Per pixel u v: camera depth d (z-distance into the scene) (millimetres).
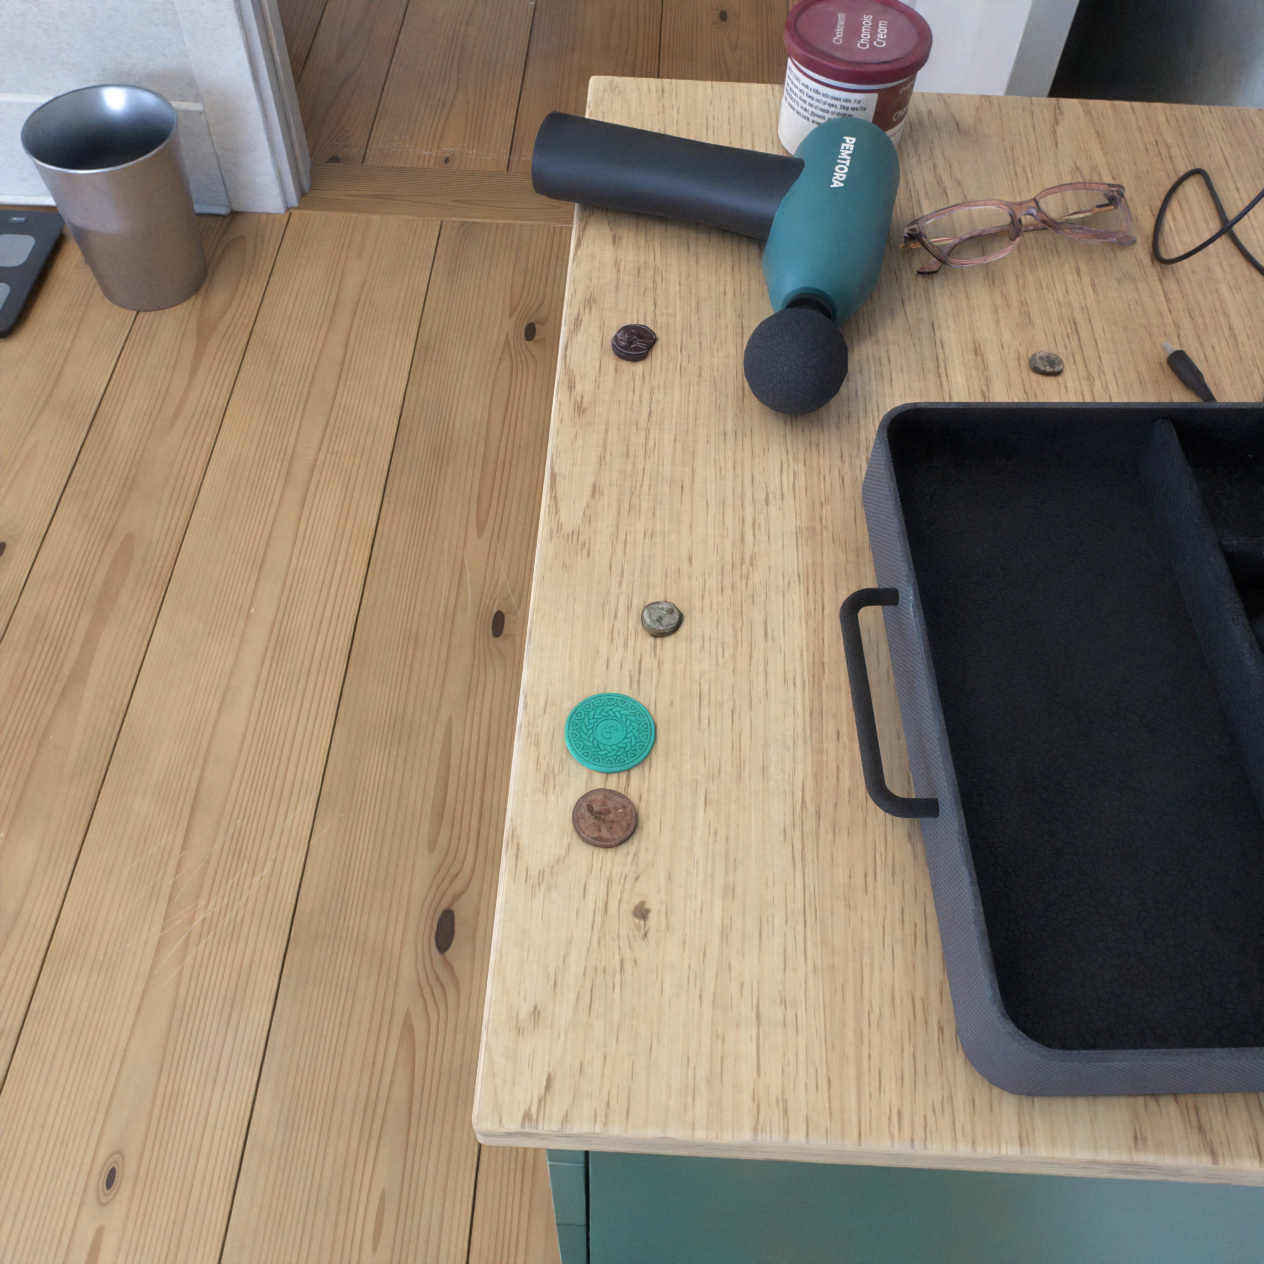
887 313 667
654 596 552
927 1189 563
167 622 1580
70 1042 1271
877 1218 627
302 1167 1207
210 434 1774
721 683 526
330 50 2369
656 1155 530
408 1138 1225
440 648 1568
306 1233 1173
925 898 471
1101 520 569
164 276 1877
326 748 1479
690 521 578
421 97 2285
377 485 1726
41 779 1446
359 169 2146
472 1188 1200
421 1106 1243
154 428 1778
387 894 1374
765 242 700
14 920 1345
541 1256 1167
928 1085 431
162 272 1869
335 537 1669
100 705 1506
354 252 2019
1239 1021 434
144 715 1499
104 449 1752
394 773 1462
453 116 2252
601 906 466
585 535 571
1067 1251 683
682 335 653
